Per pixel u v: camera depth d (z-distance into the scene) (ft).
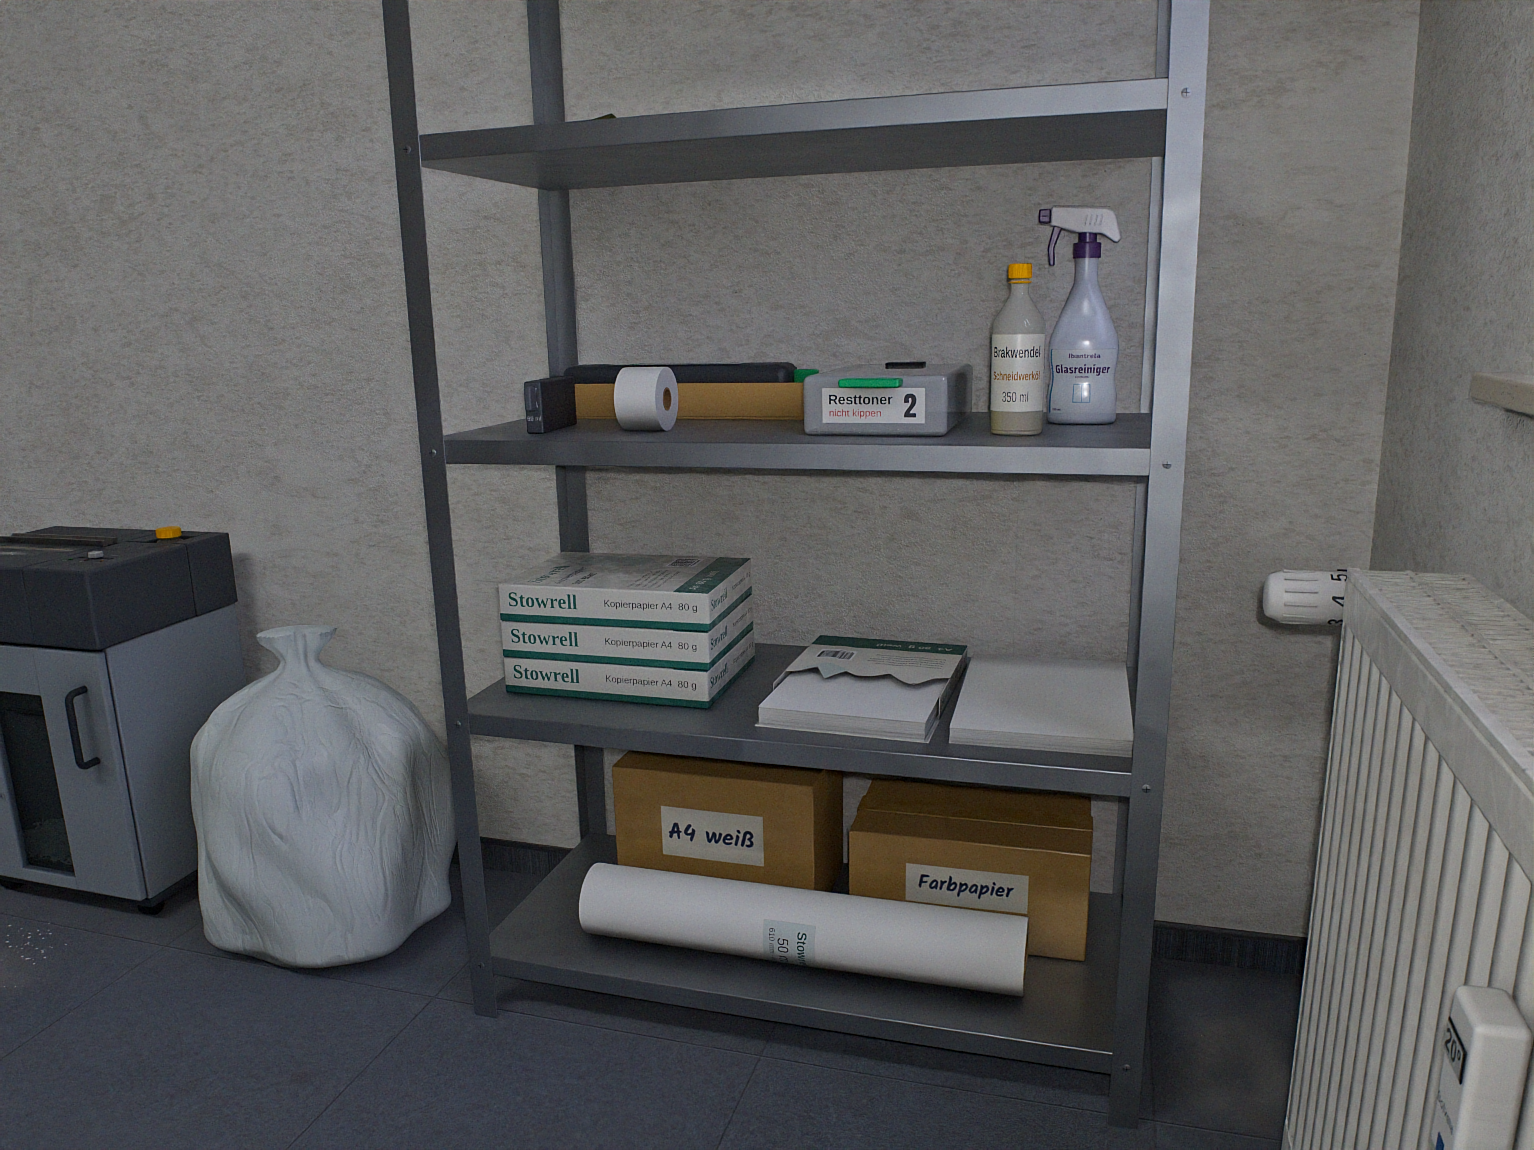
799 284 5.311
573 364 5.720
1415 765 2.414
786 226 5.265
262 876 5.270
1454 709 2.152
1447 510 3.796
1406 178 4.483
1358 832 2.902
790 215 5.247
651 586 4.861
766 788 5.209
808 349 5.371
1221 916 5.423
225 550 6.411
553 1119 4.530
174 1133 4.466
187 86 6.023
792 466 4.172
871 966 4.789
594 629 4.899
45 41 6.225
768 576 5.700
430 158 4.306
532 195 5.594
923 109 3.748
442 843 5.913
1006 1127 4.420
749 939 4.926
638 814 5.447
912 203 5.076
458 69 5.552
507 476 6.001
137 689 5.865
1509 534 3.202
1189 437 4.964
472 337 5.872
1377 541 4.745
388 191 5.818
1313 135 4.549
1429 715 2.310
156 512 6.763
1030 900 4.963
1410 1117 2.274
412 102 4.265
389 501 6.255
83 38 6.147
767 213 5.276
